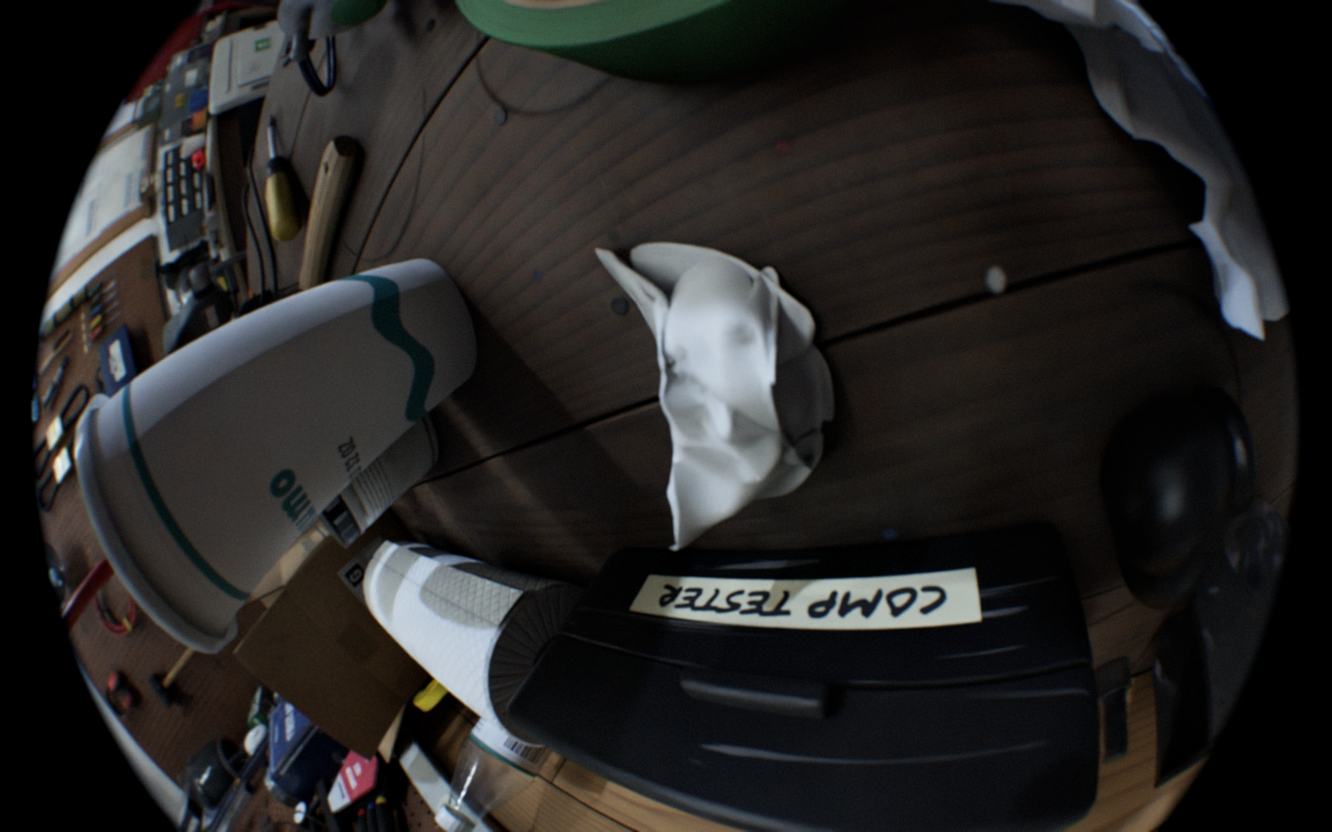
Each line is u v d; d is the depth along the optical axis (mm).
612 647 128
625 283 104
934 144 56
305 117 115
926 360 84
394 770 284
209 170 365
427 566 251
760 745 76
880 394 94
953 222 63
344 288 100
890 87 52
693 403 89
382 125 104
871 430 101
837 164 69
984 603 77
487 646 162
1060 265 53
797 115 65
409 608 222
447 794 236
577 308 120
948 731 54
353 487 155
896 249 73
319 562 295
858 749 63
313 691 231
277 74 98
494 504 226
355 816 201
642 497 158
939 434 91
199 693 327
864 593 103
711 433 91
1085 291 52
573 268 112
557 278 117
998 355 73
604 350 125
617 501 167
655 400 131
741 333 80
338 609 301
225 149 357
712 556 151
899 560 106
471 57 79
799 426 97
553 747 97
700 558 153
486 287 131
